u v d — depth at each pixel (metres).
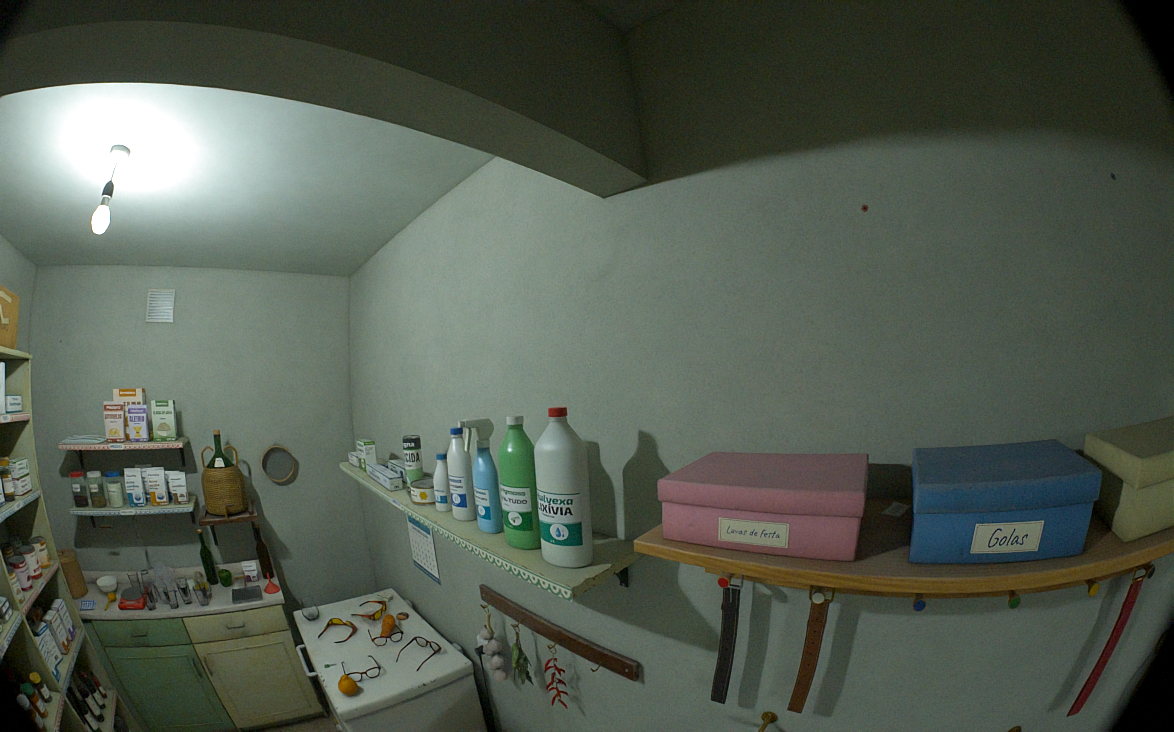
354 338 2.125
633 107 0.757
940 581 0.227
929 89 0.366
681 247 0.715
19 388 0.441
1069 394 0.247
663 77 0.720
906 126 0.411
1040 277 0.283
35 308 0.673
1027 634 0.218
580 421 0.893
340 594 1.943
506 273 1.082
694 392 0.701
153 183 0.728
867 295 0.490
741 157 0.621
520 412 1.040
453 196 1.308
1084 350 0.227
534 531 0.773
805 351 0.562
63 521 0.699
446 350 1.315
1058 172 0.226
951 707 0.275
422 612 1.618
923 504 0.270
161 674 0.736
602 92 0.678
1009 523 0.197
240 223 1.214
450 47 0.431
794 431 0.572
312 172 1.019
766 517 0.387
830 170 0.514
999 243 0.331
